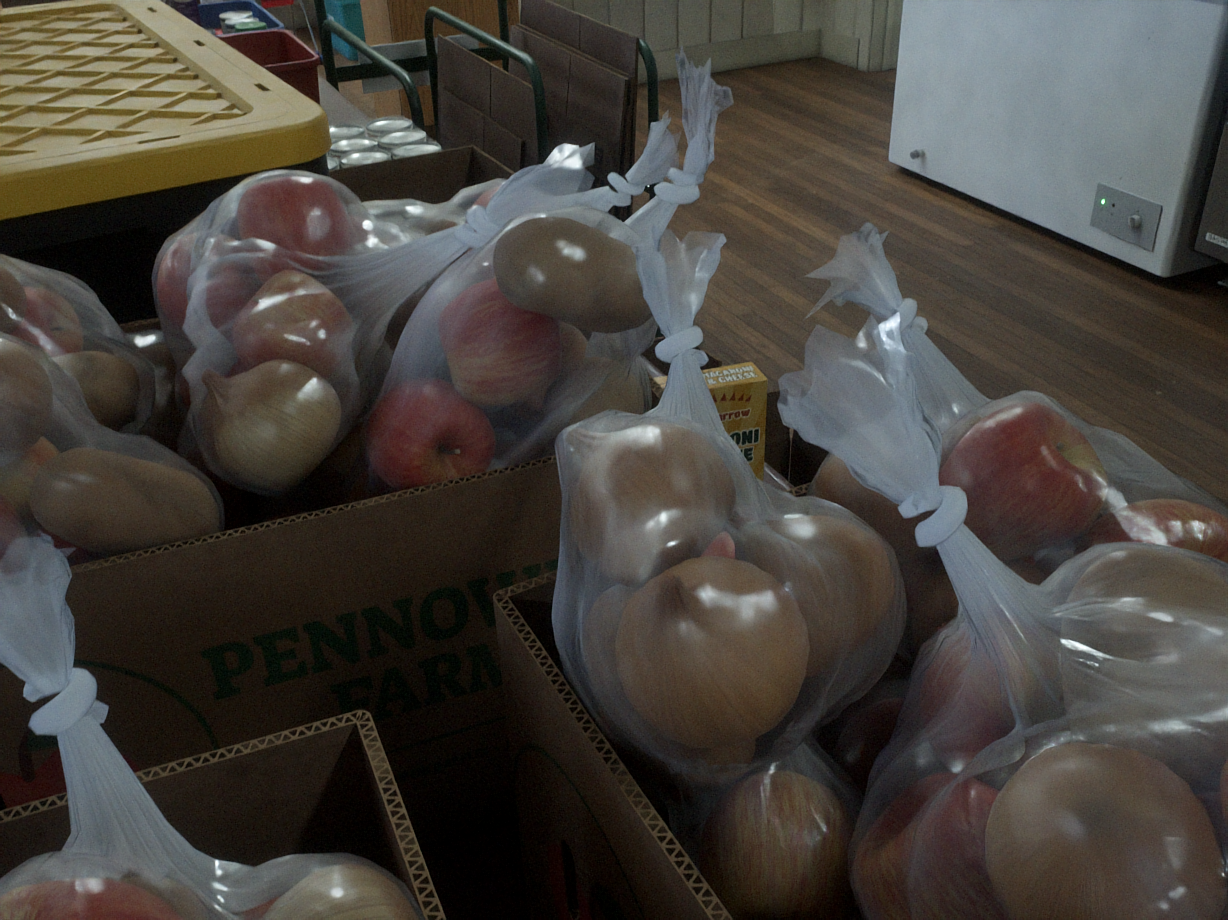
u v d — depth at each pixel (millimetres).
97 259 926
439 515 631
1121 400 2794
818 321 3225
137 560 577
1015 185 3745
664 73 5552
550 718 505
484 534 648
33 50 1221
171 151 875
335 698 667
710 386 904
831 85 5390
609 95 2647
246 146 901
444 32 4648
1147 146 3247
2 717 593
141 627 597
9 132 951
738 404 917
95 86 1076
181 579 592
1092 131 3408
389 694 680
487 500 638
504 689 568
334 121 2275
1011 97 3664
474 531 645
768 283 3460
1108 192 3407
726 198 4112
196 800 464
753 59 5724
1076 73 3407
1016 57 3602
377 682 672
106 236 920
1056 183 3585
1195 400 2783
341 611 638
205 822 471
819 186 4189
